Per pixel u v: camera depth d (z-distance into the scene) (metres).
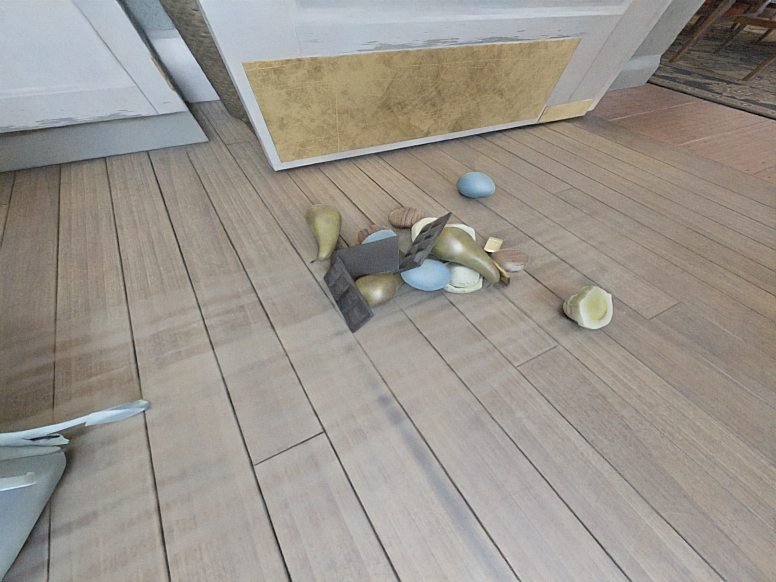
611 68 0.707
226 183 0.559
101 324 0.356
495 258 0.419
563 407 0.314
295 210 0.514
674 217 0.545
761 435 0.303
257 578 0.223
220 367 0.332
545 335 0.370
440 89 0.563
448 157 0.659
